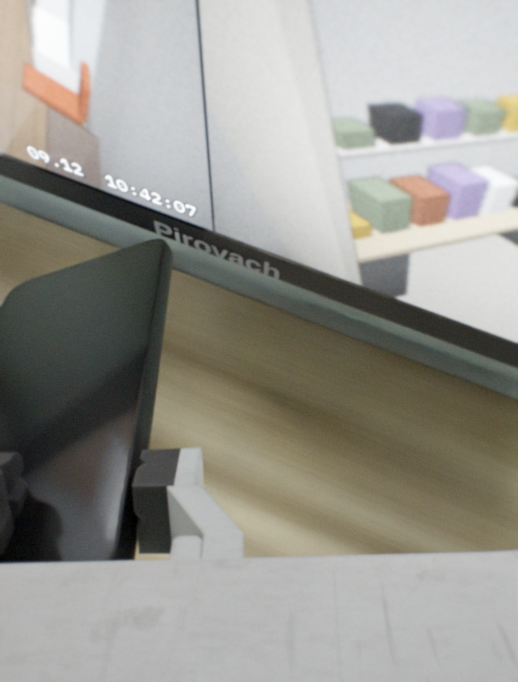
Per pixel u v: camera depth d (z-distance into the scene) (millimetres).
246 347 404
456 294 168
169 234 204
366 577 90
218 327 409
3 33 149
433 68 112
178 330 407
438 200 140
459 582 89
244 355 402
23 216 440
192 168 166
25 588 89
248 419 384
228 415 385
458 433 384
